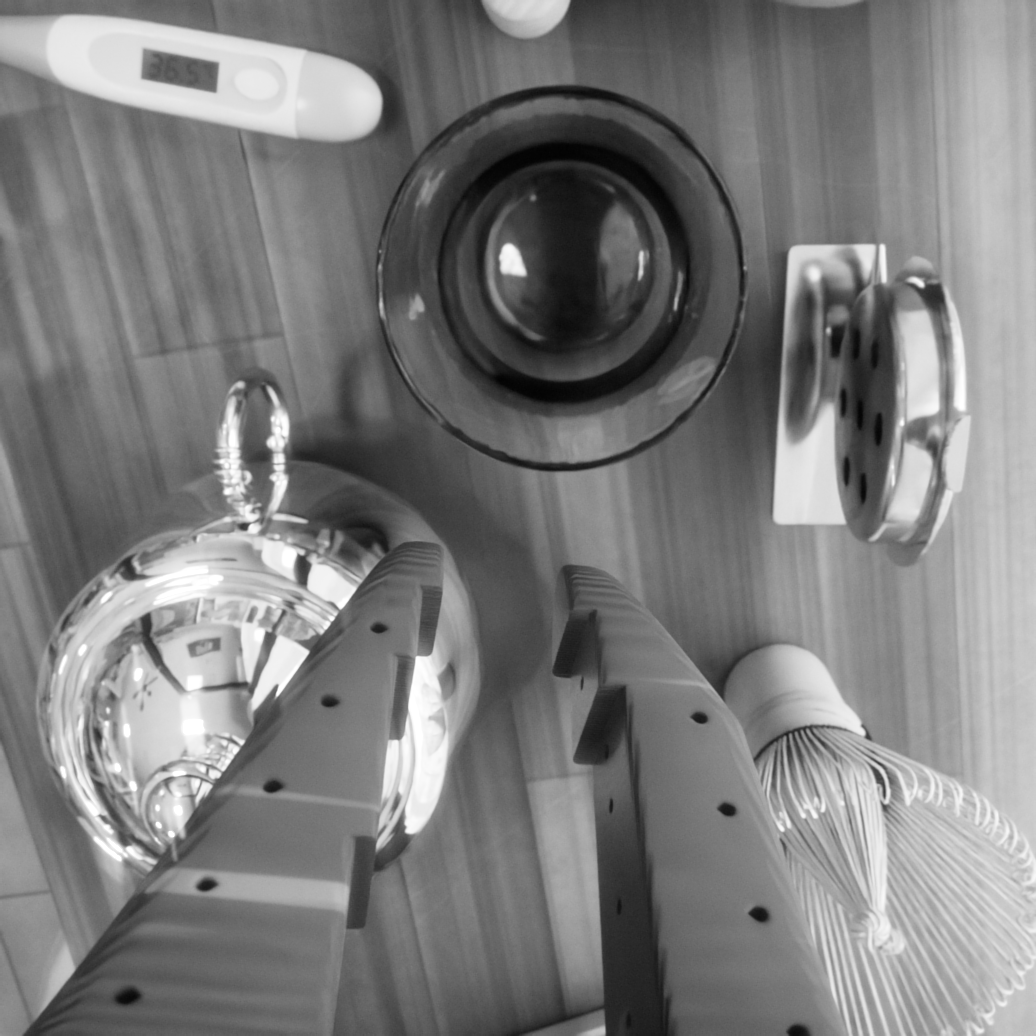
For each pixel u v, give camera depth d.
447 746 0.242
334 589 0.228
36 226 0.283
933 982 0.341
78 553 0.310
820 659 0.310
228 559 0.227
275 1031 0.079
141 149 0.277
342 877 0.089
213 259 0.284
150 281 0.286
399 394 0.293
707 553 0.302
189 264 0.285
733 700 0.299
